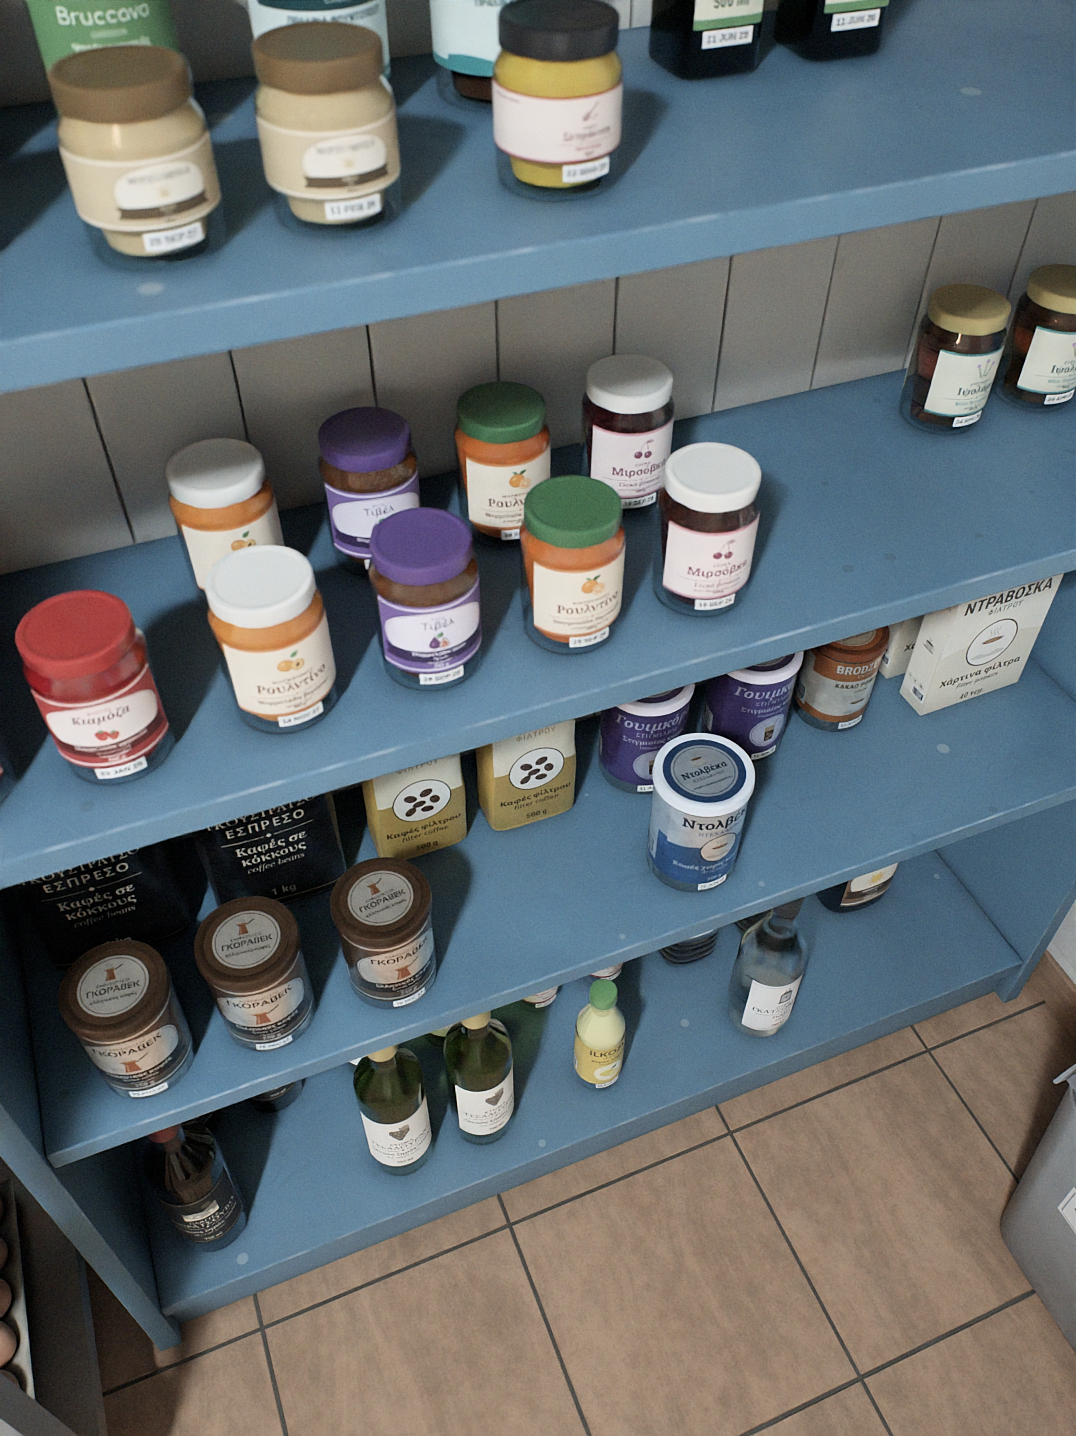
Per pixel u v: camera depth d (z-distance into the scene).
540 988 1.063
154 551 0.900
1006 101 0.693
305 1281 1.344
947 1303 1.334
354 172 0.537
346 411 0.842
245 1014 0.953
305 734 0.770
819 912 1.574
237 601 0.699
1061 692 1.310
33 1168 0.933
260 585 0.710
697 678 0.836
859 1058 1.541
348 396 0.892
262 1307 1.325
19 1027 0.981
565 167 0.576
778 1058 1.428
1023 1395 1.270
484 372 0.924
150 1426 1.243
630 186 0.605
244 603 0.698
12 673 0.807
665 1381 1.276
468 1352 1.294
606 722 1.157
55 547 0.884
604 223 0.574
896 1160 1.447
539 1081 1.404
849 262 0.989
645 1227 1.389
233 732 0.771
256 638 0.705
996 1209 1.407
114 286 0.525
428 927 0.987
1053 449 1.006
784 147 0.642
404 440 0.817
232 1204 1.229
